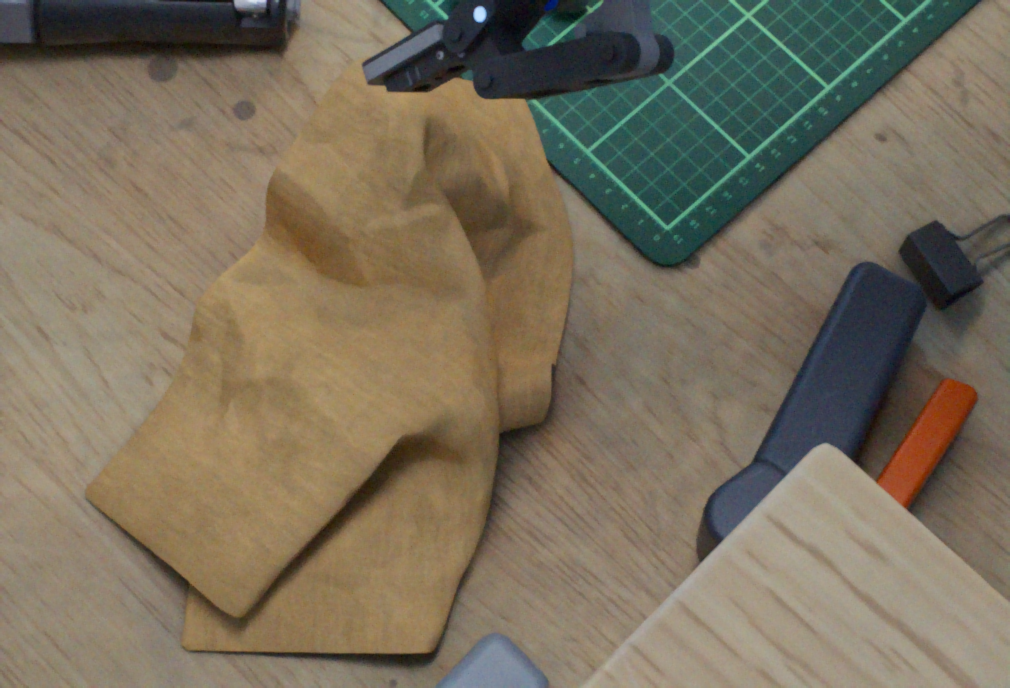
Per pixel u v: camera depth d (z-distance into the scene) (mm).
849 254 906
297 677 843
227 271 879
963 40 943
